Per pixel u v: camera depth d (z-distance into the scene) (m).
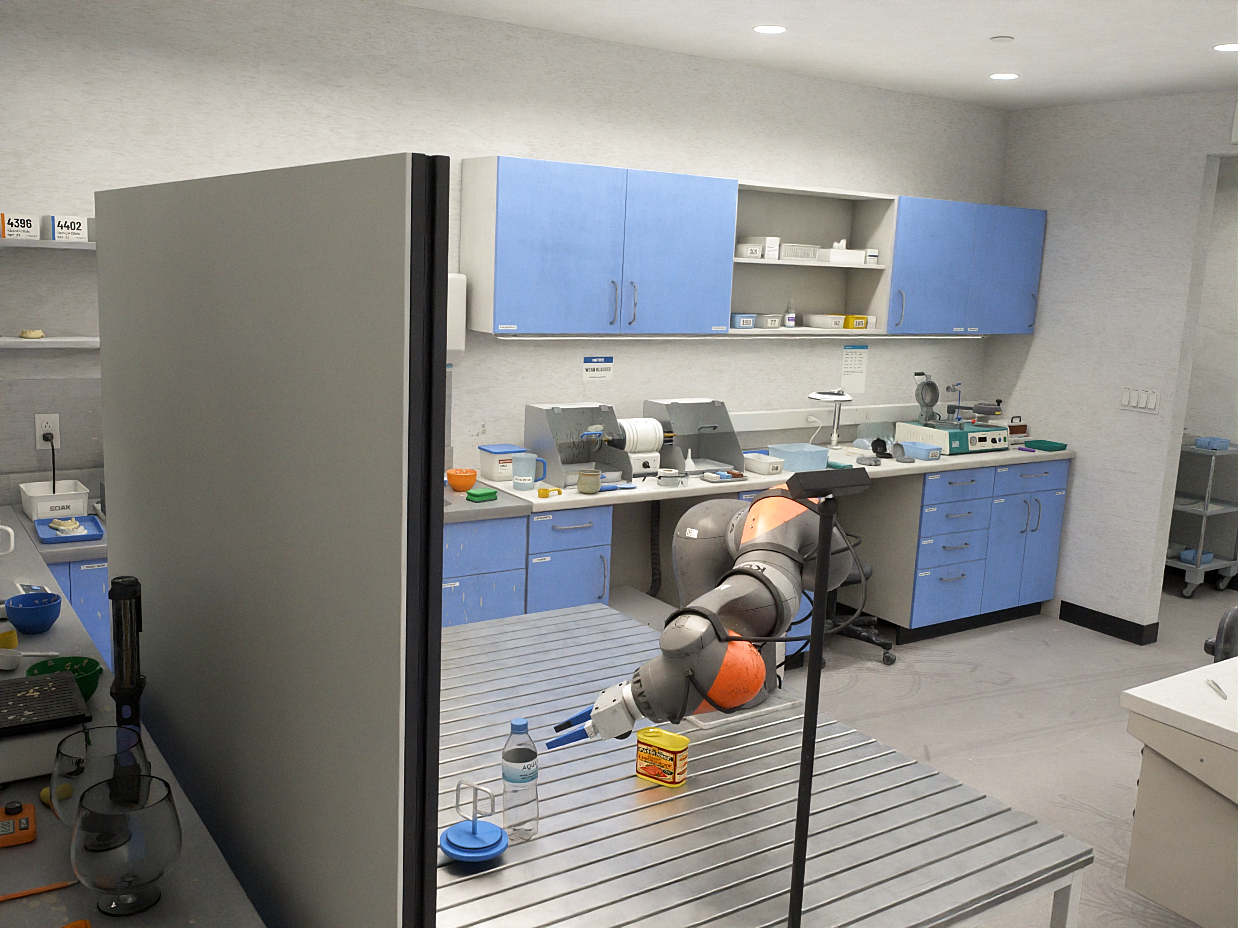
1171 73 4.725
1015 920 3.136
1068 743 4.349
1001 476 5.505
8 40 3.410
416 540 1.125
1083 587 5.808
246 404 1.526
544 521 4.063
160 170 3.710
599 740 2.323
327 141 4.000
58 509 3.433
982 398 6.254
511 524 3.966
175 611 1.955
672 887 1.782
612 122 4.639
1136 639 5.576
